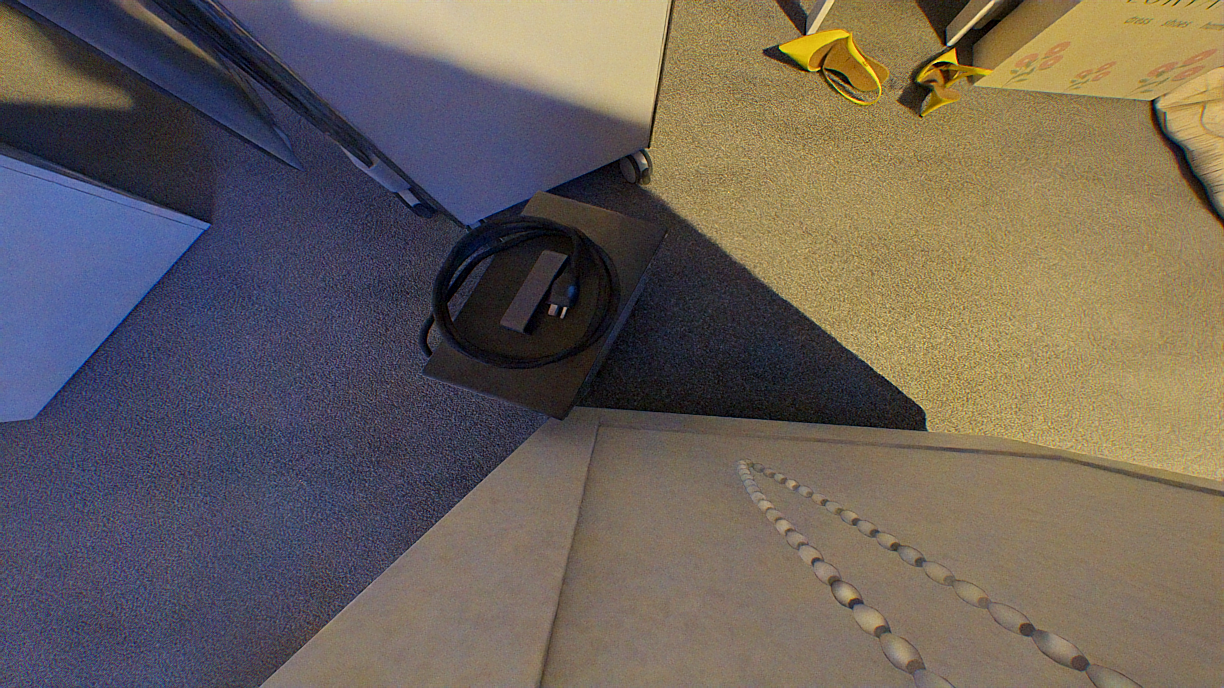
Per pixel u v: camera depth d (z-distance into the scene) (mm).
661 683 82
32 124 653
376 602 95
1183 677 94
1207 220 622
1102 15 525
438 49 272
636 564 129
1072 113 656
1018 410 570
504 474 200
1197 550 174
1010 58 605
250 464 557
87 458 559
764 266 609
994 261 610
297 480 553
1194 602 129
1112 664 97
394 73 274
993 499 230
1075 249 614
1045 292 602
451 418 568
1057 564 151
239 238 617
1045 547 166
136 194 631
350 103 280
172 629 520
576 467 221
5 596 527
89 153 644
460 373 281
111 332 588
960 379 578
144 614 523
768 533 161
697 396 574
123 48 225
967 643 101
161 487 552
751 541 152
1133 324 593
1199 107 614
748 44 680
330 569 533
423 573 108
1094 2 510
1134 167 639
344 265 610
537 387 279
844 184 634
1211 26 525
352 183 634
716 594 115
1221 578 148
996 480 277
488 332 287
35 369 535
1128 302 599
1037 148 645
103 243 519
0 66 673
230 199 629
